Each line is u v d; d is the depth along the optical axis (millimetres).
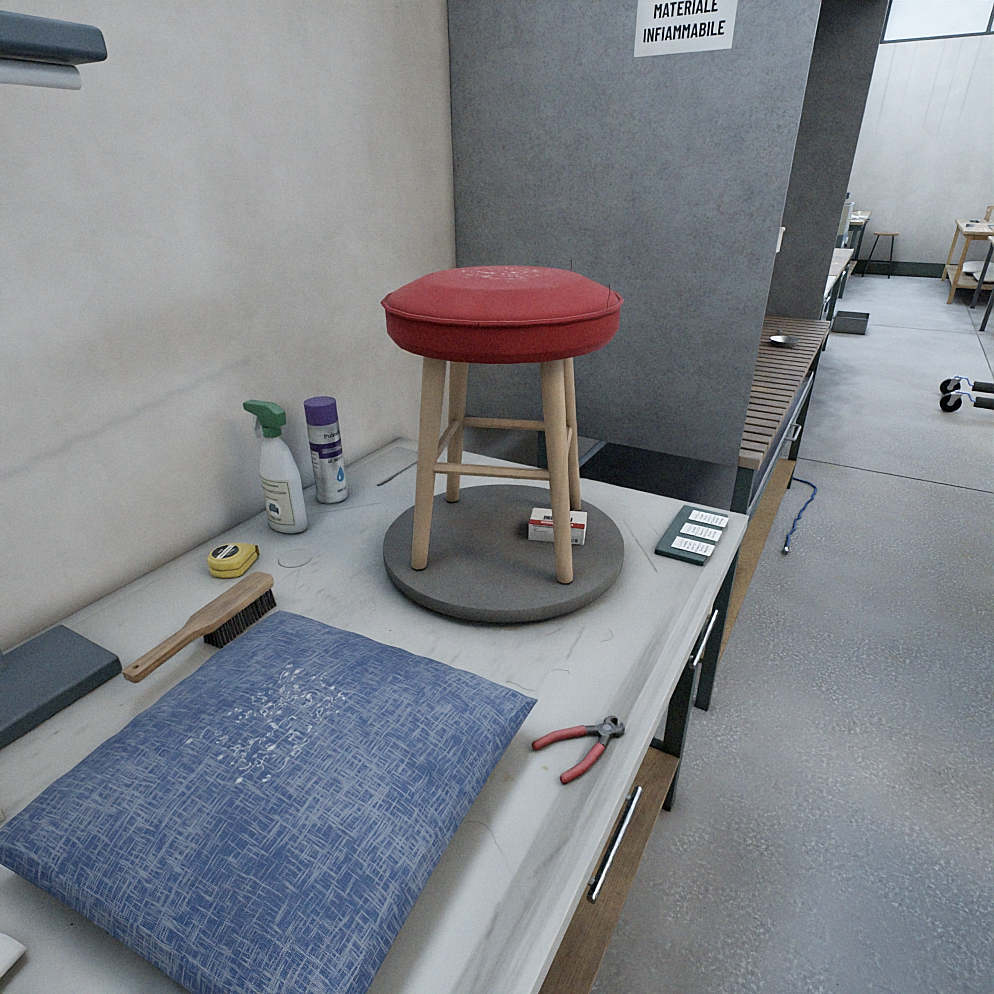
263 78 1138
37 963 586
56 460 978
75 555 1035
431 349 870
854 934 1393
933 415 4238
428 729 688
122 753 664
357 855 570
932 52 8335
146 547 1142
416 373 1727
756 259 1395
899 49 8482
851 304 7586
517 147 1559
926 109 8582
